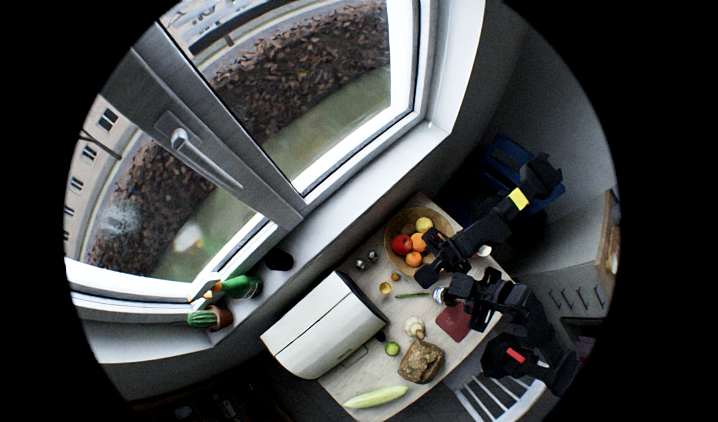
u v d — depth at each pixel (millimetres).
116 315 216
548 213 978
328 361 542
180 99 151
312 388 1220
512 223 804
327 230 561
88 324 139
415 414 992
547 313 936
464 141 833
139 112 113
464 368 725
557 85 390
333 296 551
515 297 227
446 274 663
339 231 552
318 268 657
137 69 76
